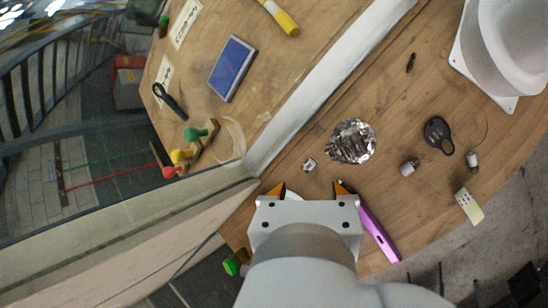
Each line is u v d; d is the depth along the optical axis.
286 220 0.151
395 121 0.224
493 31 0.074
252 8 0.286
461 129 0.175
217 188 0.286
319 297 0.070
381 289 0.070
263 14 0.279
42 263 0.053
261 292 0.076
